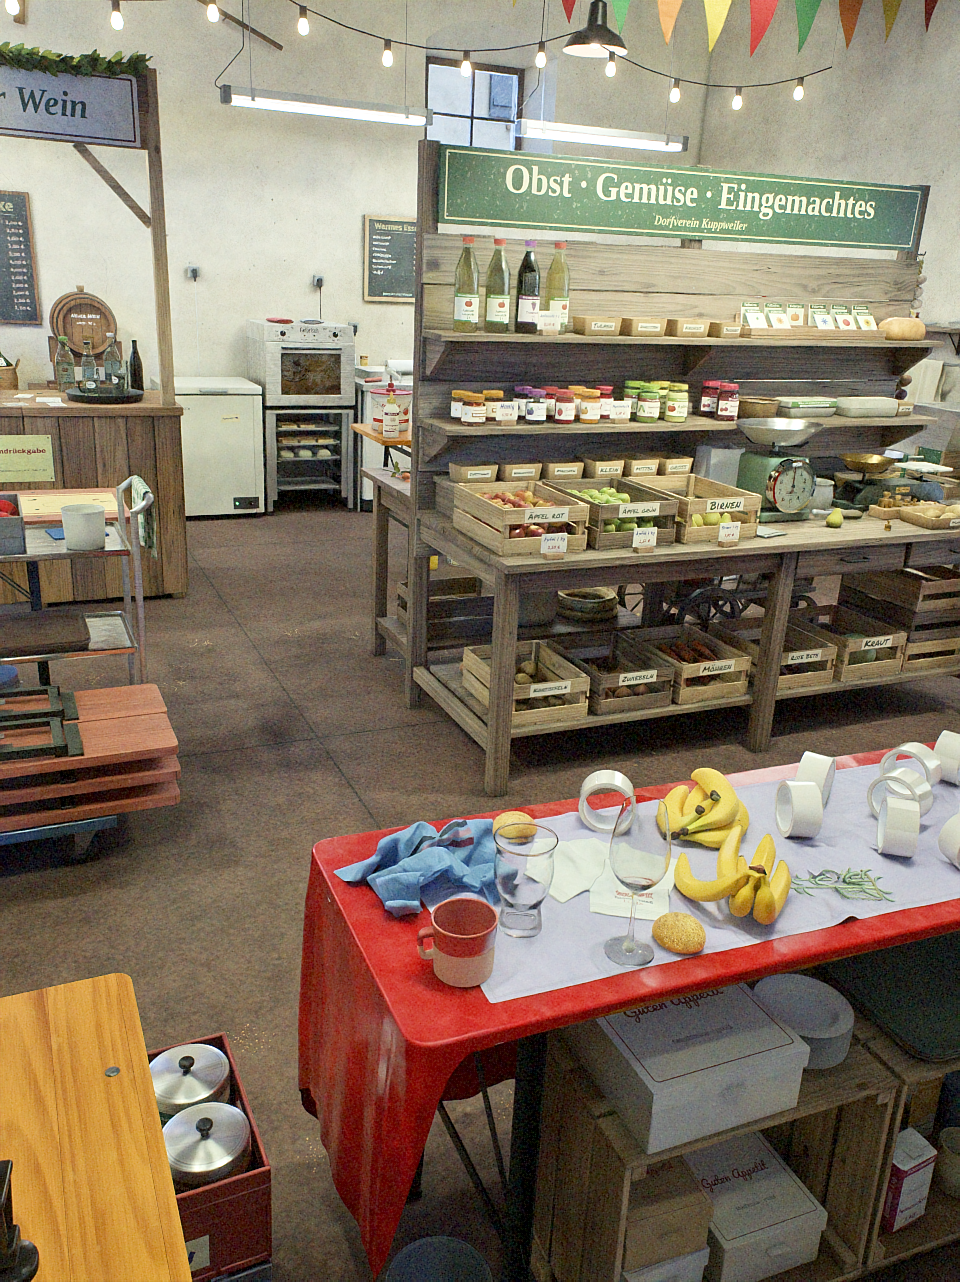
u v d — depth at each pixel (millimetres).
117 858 3037
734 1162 1900
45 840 3114
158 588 5278
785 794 1824
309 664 4555
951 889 1667
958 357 6207
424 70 7227
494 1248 1895
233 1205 1483
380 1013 1375
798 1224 1787
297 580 5739
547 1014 1342
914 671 4235
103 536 3308
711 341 3907
